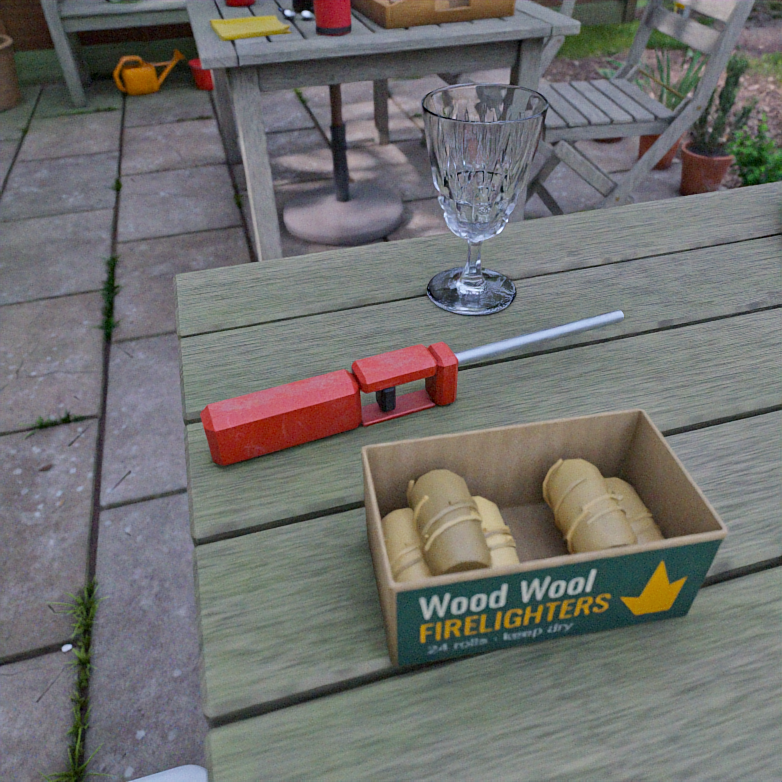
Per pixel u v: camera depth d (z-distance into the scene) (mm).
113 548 1309
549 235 575
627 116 1840
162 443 1534
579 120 1824
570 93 2008
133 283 2081
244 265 546
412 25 1452
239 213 2453
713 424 402
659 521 309
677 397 410
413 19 1445
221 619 300
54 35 3234
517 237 573
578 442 320
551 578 256
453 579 246
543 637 285
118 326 1871
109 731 1043
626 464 334
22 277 2129
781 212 599
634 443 323
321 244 2254
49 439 1551
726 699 268
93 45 3832
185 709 1066
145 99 3539
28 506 1396
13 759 1012
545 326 471
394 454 303
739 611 298
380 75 1475
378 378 373
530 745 257
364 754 255
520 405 407
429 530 279
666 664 280
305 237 2260
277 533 337
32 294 2048
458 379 428
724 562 318
